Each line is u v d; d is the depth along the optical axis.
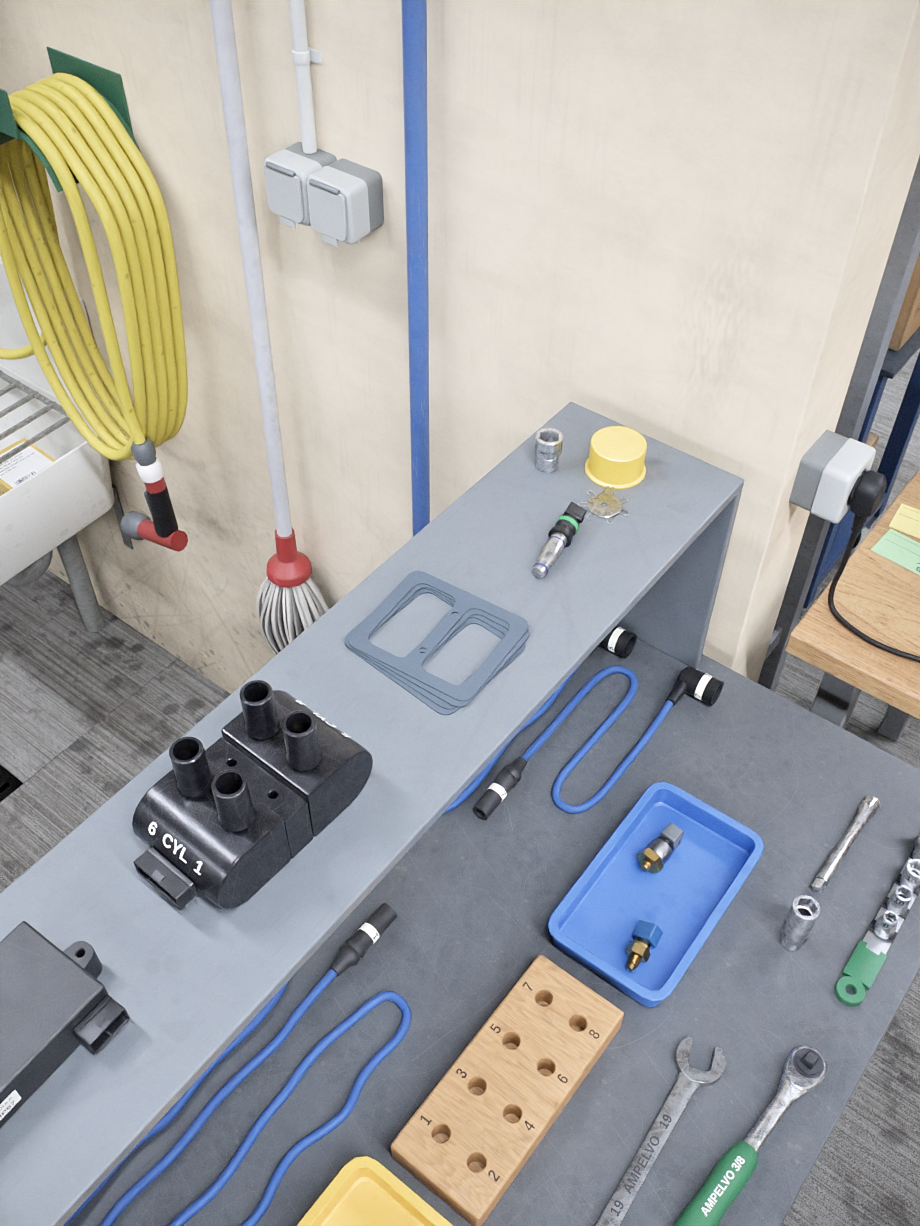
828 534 2.185
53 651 2.444
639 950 1.040
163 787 0.798
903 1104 1.803
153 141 1.450
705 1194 0.904
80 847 0.831
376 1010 1.028
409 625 0.974
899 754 2.252
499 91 1.079
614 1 0.955
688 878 1.110
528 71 1.047
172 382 1.668
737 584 1.265
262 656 2.156
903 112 0.901
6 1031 0.705
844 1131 1.777
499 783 1.167
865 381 1.682
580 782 1.190
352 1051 1.004
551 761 1.208
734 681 1.279
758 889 1.107
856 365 1.676
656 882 1.108
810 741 1.224
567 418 1.161
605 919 1.082
